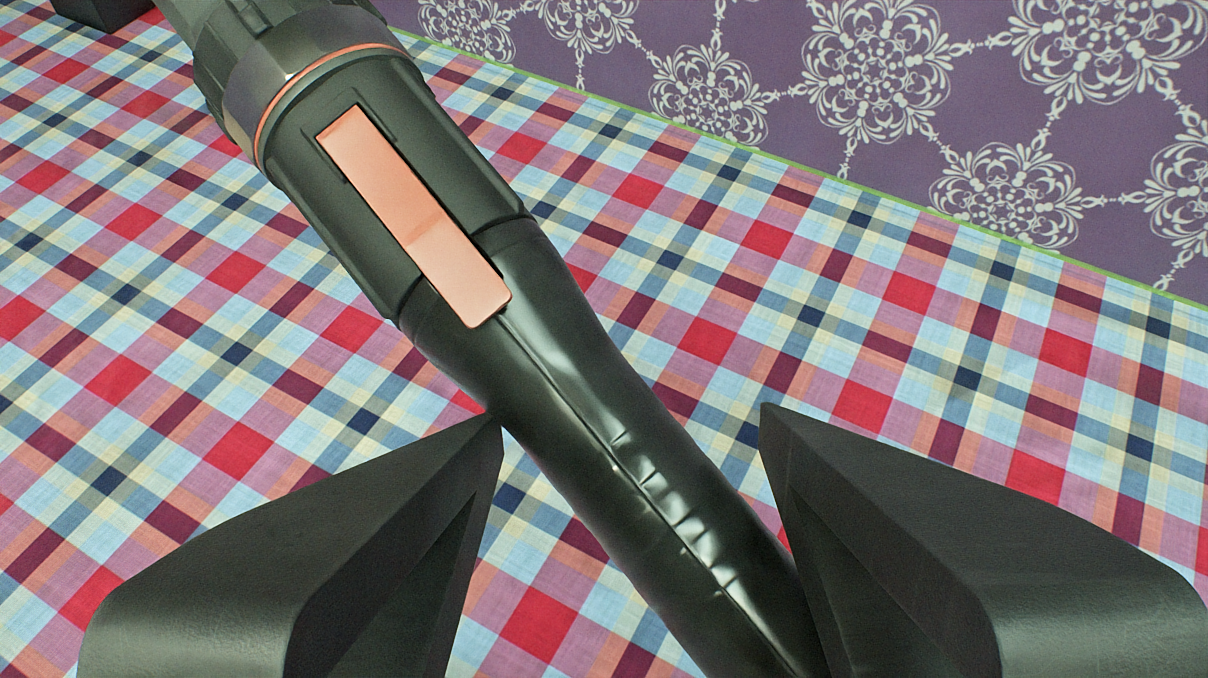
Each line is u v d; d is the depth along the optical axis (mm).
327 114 136
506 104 582
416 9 610
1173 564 371
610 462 127
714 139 558
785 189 528
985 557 77
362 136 132
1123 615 68
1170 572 71
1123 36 385
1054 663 67
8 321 460
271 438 413
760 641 121
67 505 389
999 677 67
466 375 135
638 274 482
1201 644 67
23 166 543
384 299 137
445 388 432
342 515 94
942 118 463
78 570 369
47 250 494
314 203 140
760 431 144
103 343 450
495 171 141
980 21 414
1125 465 403
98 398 428
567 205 518
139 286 476
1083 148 434
